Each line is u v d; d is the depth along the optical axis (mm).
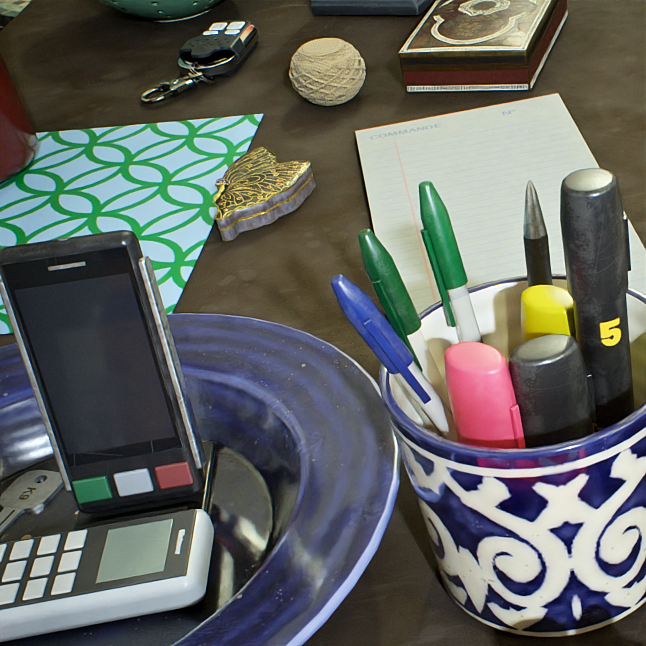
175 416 488
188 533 469
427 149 789
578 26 955
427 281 653
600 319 394
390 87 896
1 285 465
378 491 457
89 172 824
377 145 802
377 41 976
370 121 850
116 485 494
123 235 463
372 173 769
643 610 452
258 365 539
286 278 684
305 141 834
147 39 1034
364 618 465
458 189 738
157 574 453
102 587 451
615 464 389
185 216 757
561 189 372
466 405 397
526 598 425
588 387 406
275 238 724
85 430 485
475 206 717
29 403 545
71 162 840
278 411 514
